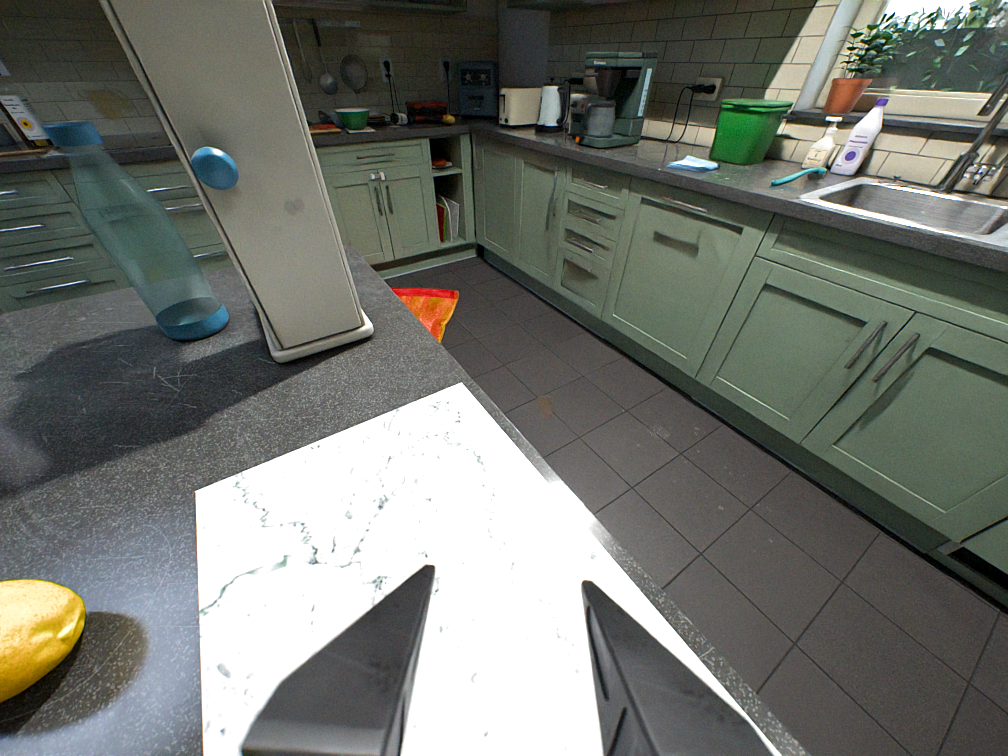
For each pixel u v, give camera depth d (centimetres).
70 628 24.2
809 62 138.4
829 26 131.2
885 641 102.9
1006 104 101.5
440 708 23.6
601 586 29.1
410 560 30.6
